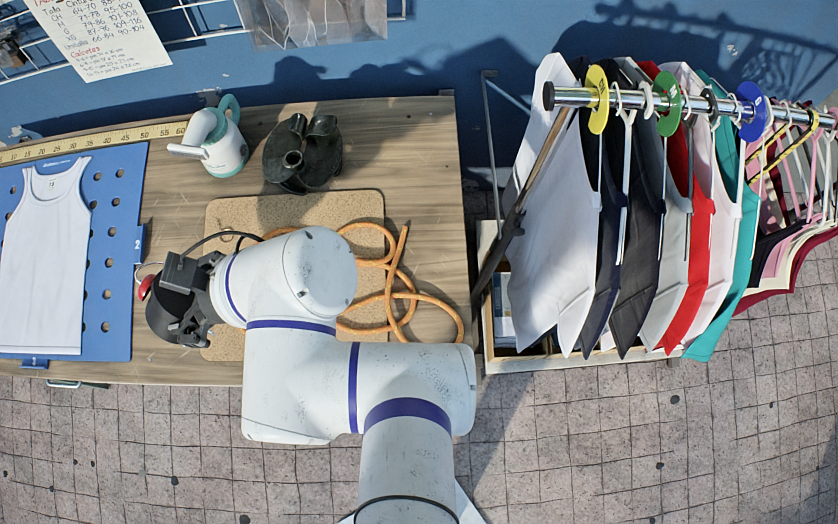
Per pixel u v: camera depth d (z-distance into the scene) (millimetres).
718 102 637
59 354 953
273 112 1109
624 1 966
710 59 1137
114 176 1056
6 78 965
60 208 1029
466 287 1027
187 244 1029
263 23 994
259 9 951
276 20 990
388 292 994
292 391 551
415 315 1010
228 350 975
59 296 979
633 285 848
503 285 1609
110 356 959
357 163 1083
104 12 769
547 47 1128
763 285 1000
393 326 982
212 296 657
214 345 976
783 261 918
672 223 783
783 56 1085
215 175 1058
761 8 929
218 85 1182
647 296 792
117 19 796
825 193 743
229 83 1181
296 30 1029
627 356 1637
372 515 421
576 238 813
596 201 727
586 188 756
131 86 1124
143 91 1153
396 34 1072
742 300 1125
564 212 899
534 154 1075
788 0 885
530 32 1077
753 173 979
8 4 746
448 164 1089
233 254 652
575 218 821
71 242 1010
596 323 831
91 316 977
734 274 798
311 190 1065
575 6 991
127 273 1003
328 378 555
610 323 948
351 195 1060
